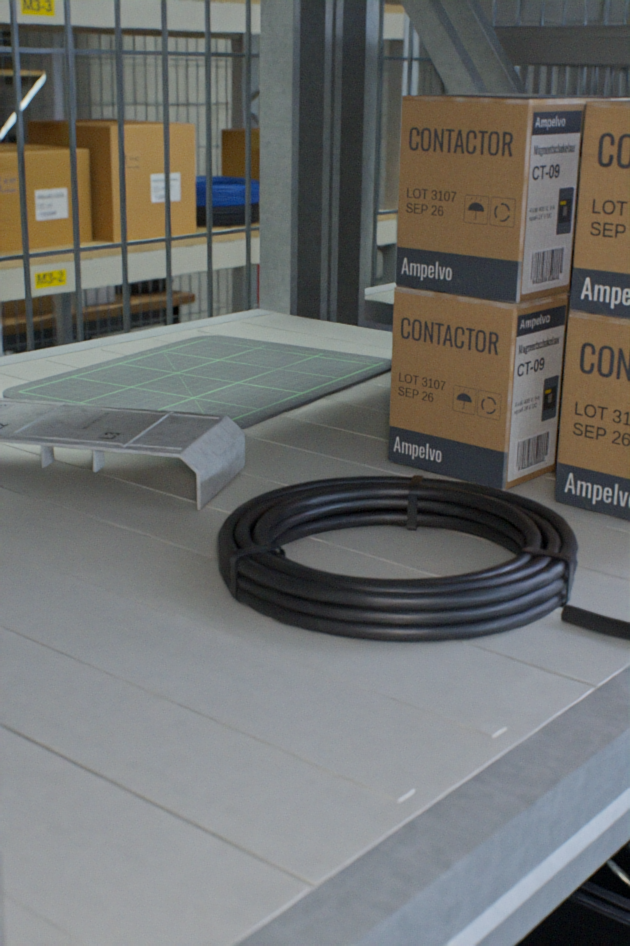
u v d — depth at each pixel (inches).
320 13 42.84
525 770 15.68
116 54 40.45
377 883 13.47
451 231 25.48
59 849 13.99
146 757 15.85
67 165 133.64
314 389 33.53
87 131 136.62
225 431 26.41
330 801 14.97
